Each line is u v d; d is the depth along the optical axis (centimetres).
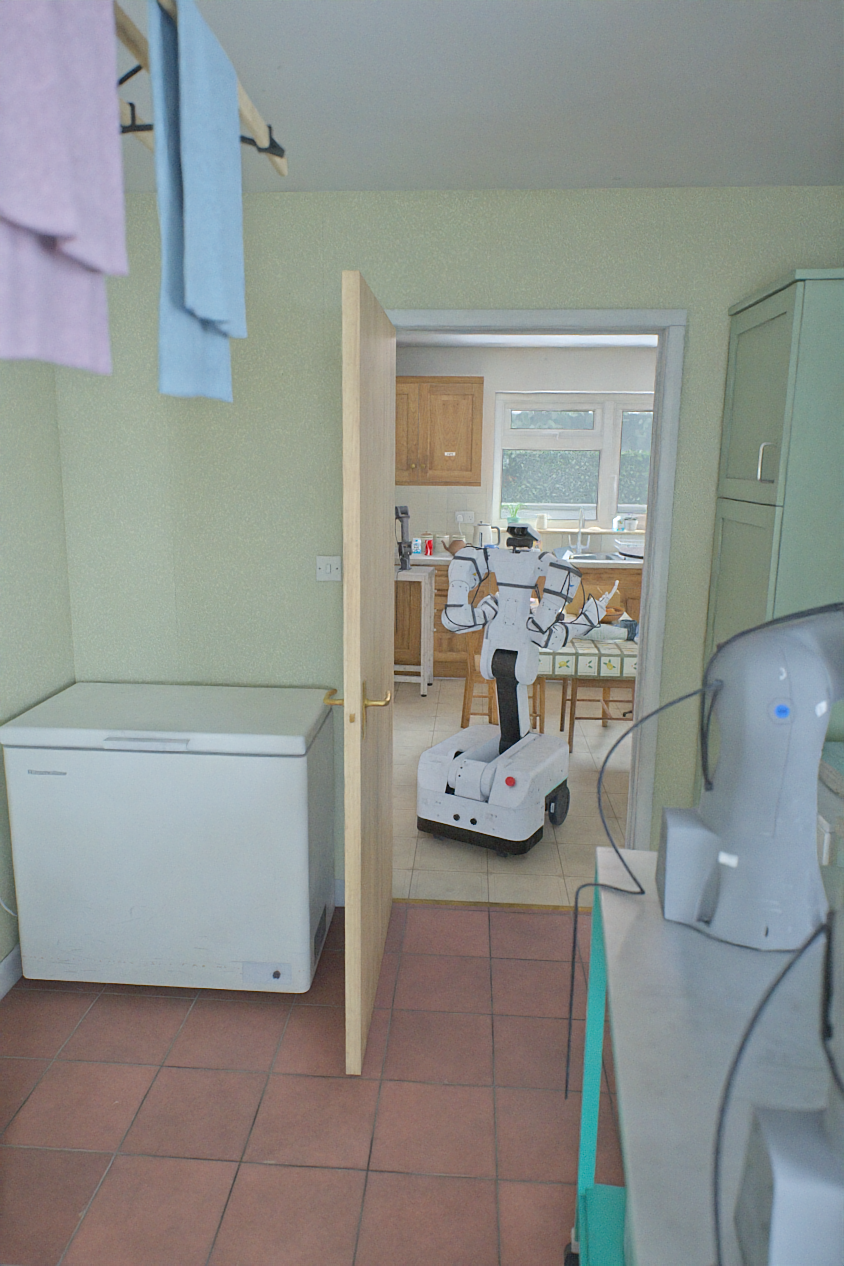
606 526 682.1
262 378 284.4
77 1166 201.2
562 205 267.5
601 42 172.6
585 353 644.9
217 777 248.0
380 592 250.5
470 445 633.8
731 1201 83.4
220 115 106.1
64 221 63.9
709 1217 81.6
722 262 267.4
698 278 268.8
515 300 274.0
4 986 263.9
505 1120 216.5
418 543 651.9
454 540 642.2
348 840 217.6
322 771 274.6
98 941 261.4
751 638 129.1
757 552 239.2
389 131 221.0
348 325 193.0
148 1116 216.6
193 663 305.6
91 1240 182.3
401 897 325.5
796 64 181.3
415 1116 217.5
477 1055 239.9
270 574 297.3
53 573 291.8
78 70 68.0
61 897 259.4
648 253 268.4
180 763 248.0
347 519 201.6
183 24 92.9
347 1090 226.2
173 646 304.9
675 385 274.2
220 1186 196.1
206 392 116.1
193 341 108.5
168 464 292.3
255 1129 212.8
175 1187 195.7
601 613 386.9
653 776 300.1
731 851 128.8
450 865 351.4
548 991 269.0
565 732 523.5
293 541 294.4
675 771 300.6
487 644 378.9
